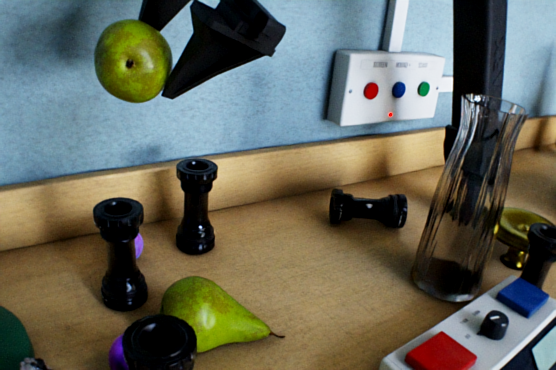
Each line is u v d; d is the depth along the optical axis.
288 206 0.635
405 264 0.534
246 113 0.595
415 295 0.482
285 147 0.634
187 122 0.555
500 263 0.554
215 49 0.319
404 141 0.750
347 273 0.508
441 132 0.796
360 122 0.658
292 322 0.428
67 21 0.431
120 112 0.504
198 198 0.489
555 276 0.535
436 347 0.327
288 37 0.581
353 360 0.390
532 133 0.994
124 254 0.396
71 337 0.373
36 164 0.473
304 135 0.662
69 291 0.426
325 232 0.583
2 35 0.401
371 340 0.415
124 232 0.384
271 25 0.276
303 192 0.673
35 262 0.457
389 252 0.555
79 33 0.443
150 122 0.529
